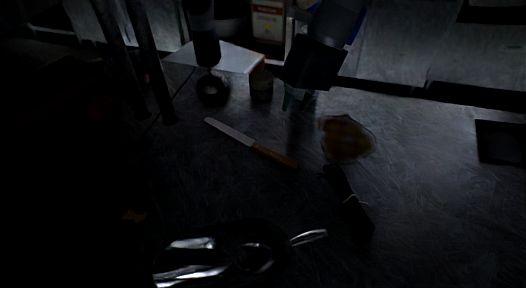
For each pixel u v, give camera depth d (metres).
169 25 2.222
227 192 0.648
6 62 1.011
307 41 0.554
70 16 2.445
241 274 0.524
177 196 0.646
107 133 0.778
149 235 0.590
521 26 1.714
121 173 0.691
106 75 0.893
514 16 1.772
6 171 0.705
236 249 0.545
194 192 0.651
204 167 0.695
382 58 1.933
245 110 0.820
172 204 0.633
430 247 0.556
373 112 0.796
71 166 0.710
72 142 0.761
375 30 1.792
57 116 0.828
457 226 0.581
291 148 0.724
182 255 0.480
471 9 1.862
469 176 0.655
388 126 0.761
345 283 0.520
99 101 0.759
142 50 0.652
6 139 0.755
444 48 1.888
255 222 0.540
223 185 0.660
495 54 1.833
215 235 0.515
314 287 0.517
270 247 0.551
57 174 0.696
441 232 0.574
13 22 0.444
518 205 0.607
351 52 1.964
